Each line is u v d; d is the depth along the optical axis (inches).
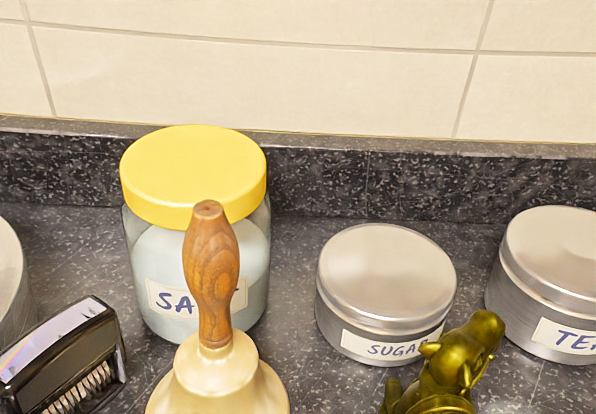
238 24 16.06
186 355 12.43
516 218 15.94
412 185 18.54
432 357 11.17
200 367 12.15
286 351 15.32
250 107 17.67
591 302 13.96
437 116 17.86
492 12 15.87
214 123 18.04
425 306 14.12
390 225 16.31
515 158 17.88
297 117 17.88
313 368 14.98
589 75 17.06
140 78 17.11
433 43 16.39
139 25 16.12
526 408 14.56
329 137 18.07
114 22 16.09
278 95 17.40
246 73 16.96
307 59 16.68
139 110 17.78
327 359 15.21
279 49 16.49
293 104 17.59
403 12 15.84
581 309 14.15
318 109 17.70
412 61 16.72
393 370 15.08
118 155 17.86
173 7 15.80
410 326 14.01
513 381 15.10
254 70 16.90
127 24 16.12
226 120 17.97
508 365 15.44
